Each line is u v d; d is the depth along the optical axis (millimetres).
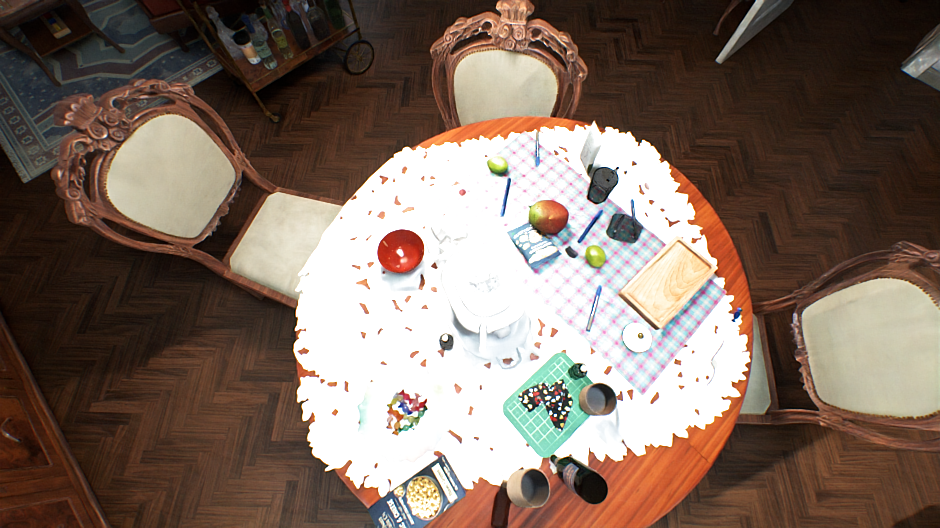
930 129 2409
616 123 2403
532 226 1236
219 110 2418
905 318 1046
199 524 1592
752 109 2456
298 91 2481
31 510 1331
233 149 1480
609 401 1017
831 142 2363
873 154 2332
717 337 1119
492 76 1385
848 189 2235
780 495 1648
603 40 2678
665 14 2785
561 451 1004
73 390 1785
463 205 1277
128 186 1185
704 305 1155
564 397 1048
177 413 1752
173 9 2329
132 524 1589
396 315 1137
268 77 2165
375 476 979
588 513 953
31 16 2211
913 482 1669
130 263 2026
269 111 2417
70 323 1903
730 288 1177
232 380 1809
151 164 1230
